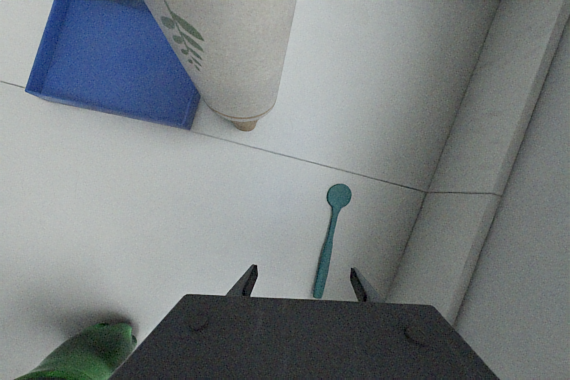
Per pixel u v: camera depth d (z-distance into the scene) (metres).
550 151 0.159
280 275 0.218
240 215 0.209
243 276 0.126
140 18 0.180
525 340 0.133
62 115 0.181
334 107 0.221
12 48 0.173
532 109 0.177
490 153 0.188
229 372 0.052
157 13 0.063
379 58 0.227
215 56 0.074
